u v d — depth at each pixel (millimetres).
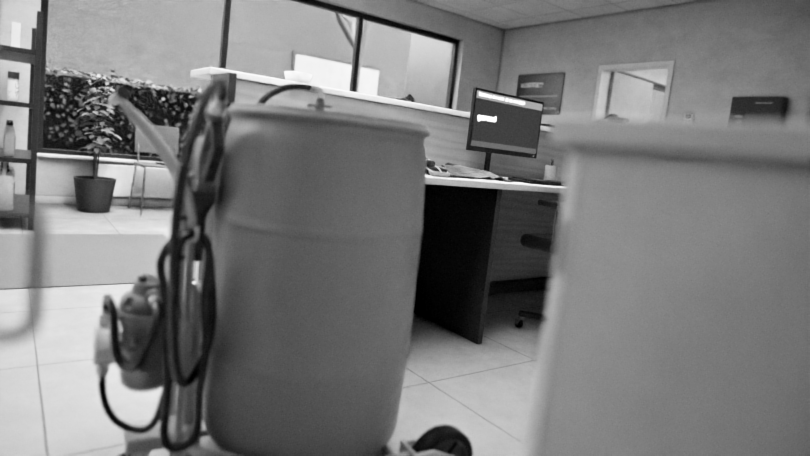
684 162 498
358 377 1221
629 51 6327
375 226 1194
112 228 4190
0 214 3688
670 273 506
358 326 1205
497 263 3481
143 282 1211
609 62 6536
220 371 1247
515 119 3113
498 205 2446
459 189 2632
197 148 1239
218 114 1147
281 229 1151
